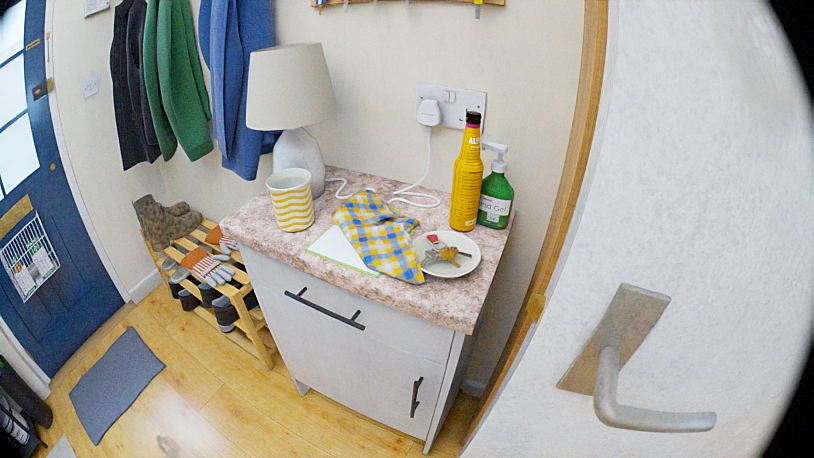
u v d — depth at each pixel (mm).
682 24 78
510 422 288
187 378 1142
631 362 182
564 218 427
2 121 477
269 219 683
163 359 1198
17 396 434
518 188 680
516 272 791
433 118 656
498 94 597
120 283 1392
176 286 1409
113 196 1230
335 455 948
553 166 617
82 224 1110
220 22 589
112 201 1230
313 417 1074
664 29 86
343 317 607
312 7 661
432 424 776
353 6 622
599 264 164
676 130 107
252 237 635
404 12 586
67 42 676
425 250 584
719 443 153
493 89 597
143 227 1183
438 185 772
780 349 83
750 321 108
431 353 595
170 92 852
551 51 500
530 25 492
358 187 790
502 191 602
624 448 234
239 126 784
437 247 593
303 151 675
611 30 116
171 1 688
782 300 81
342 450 966
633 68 106
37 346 785
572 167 430
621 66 109
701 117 95
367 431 1036
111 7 818
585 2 396
